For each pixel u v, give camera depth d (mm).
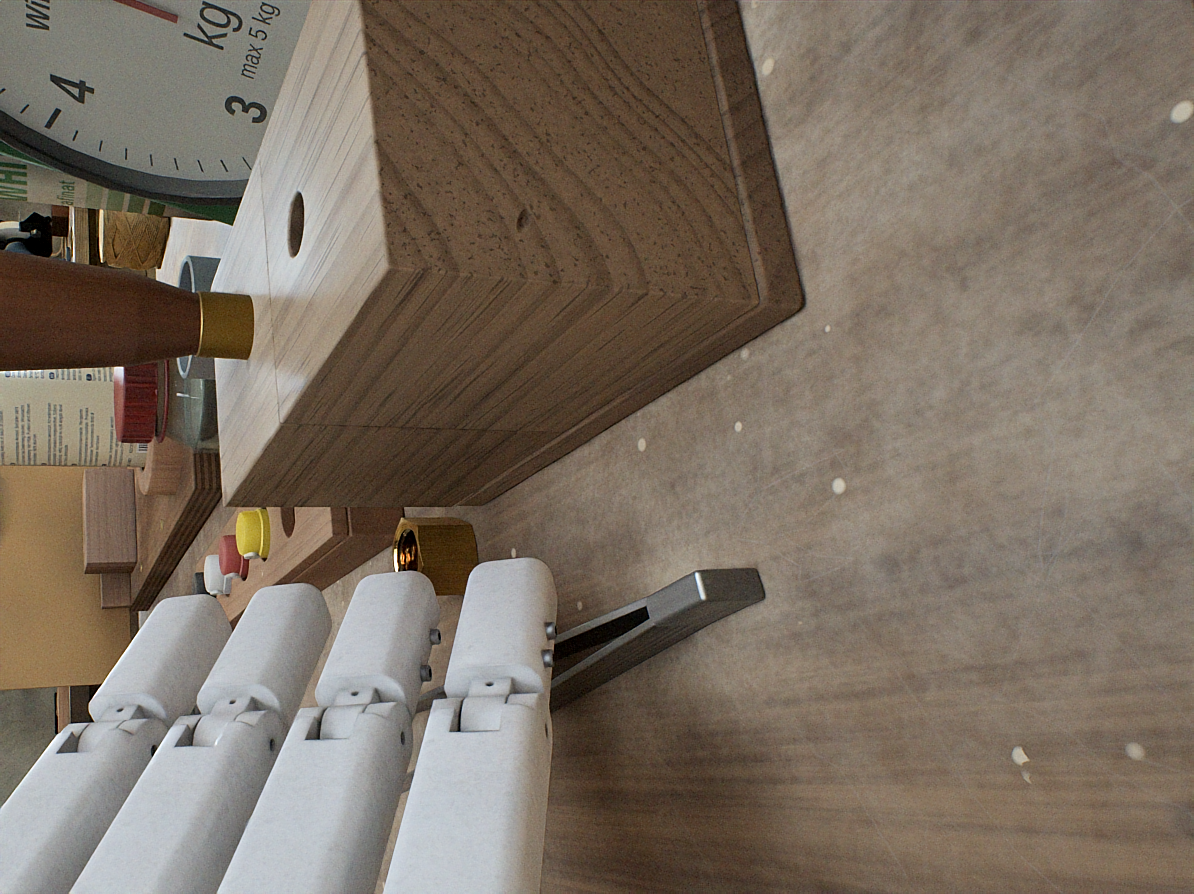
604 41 121
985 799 100
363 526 250
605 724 166
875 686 113
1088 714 90
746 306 119
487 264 105
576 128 115
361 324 114
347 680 134
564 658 179
